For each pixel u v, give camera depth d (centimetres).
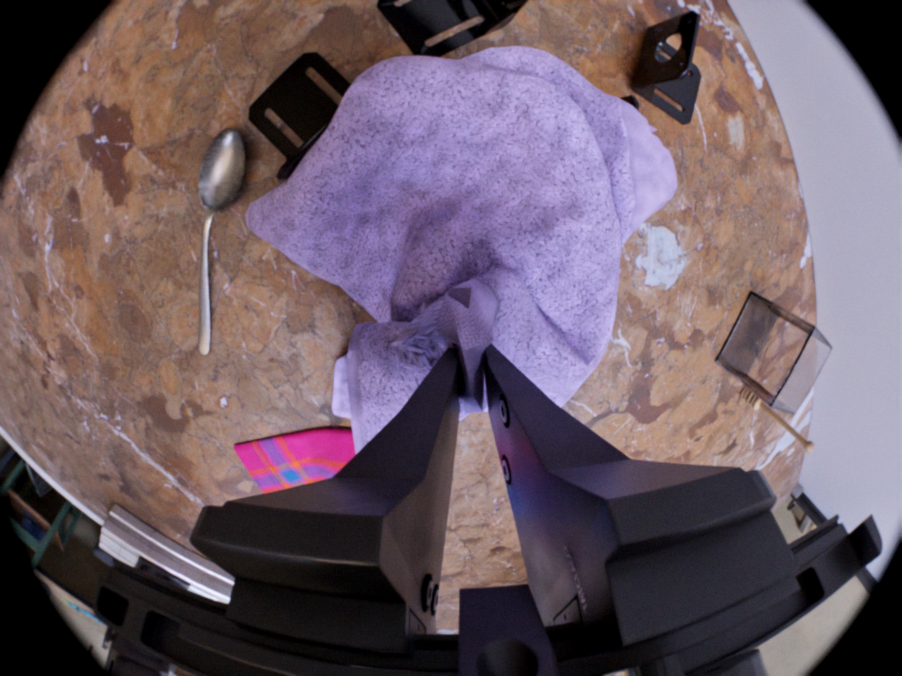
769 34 11.6
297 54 12.6
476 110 10.6
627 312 22.8
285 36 12.0
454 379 8.9
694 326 24.6
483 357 10.3
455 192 14.1
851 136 11.3
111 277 15.2
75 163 11.1
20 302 13.1
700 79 15.3
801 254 23.6
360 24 12.5
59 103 8.6
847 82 8.5
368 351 12.2
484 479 27.9
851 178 13.7
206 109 12.8
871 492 26.1
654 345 24.6
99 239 13.9
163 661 14.9
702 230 20.8
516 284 11.4
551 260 12.5
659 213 19.8
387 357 11.7
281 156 15.1
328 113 14.3
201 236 15.9
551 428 6.6
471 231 13.0
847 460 32.1
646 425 28.8
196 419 21.0
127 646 13.0
